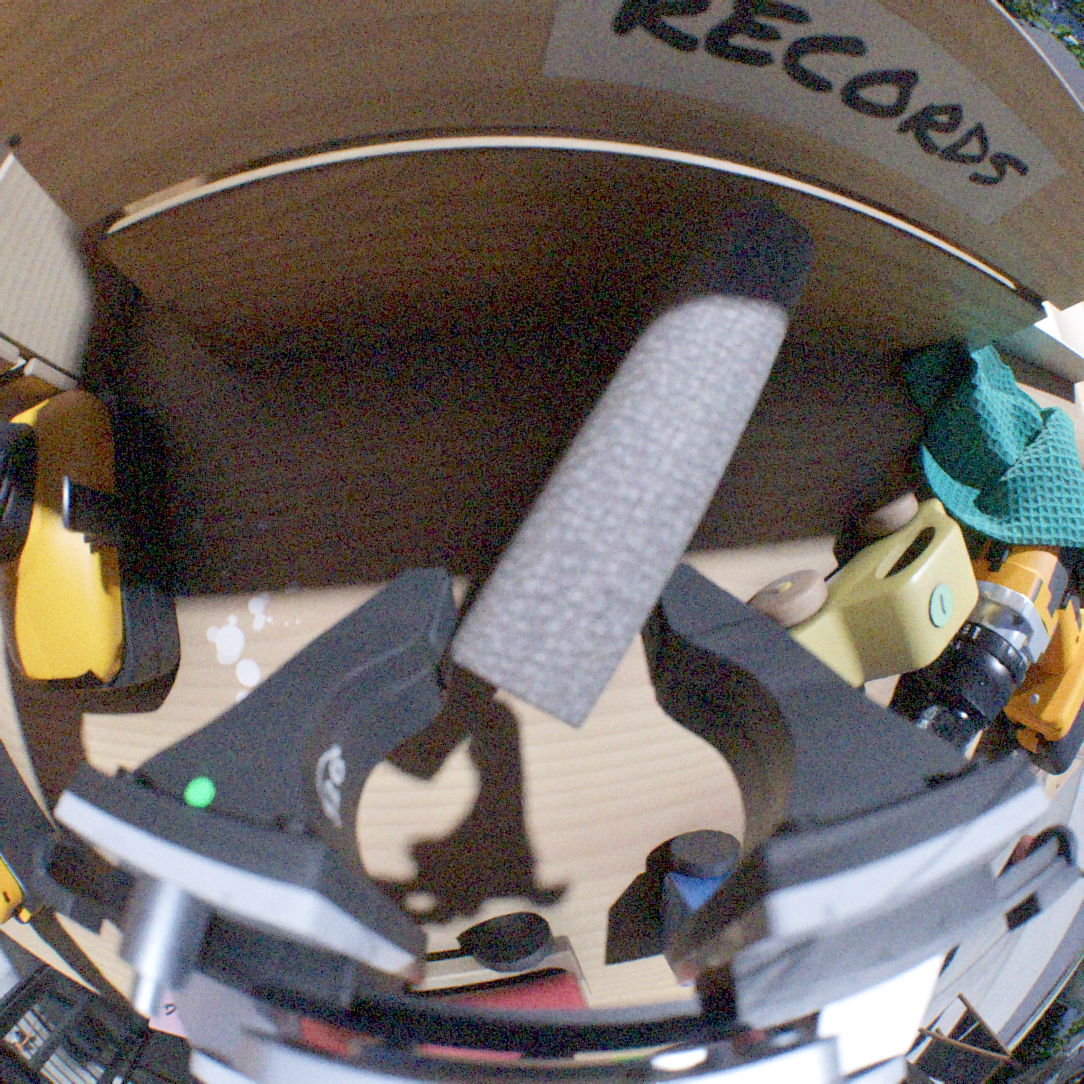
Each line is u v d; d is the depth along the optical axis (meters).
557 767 0.174
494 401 0.183
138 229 0.076
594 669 0.077
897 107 0.056
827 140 0.075
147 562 0.141
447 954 0.160
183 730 0.154
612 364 0.191
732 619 0.080
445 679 0.090
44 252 0.087
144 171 0.058
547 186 0.102
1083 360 0.215
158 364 0.164
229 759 0.054
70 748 0.140
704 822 0.180
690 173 0.096
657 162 0.094
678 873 0.159
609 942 0.170
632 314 0.176
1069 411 0.265
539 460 0.183
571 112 0.076
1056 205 0.057
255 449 0.169
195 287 0.110
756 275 0.088
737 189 0.101
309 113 0.063
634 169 0.096
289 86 0.054
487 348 0.184
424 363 0.180
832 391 0.206
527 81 0.066
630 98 0.072
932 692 0.177
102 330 0.140
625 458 0.080
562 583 0.077
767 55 0.053
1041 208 0.063
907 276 0.131
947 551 0.139
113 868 0.136
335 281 0.130
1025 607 0.144
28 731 0.135
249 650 0.162
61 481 0.102
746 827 0.066
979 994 1.091
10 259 0.068
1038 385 0.252
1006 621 0.153
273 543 0.167
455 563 0.176
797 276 0.091
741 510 0.193
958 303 0.141
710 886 0.146
